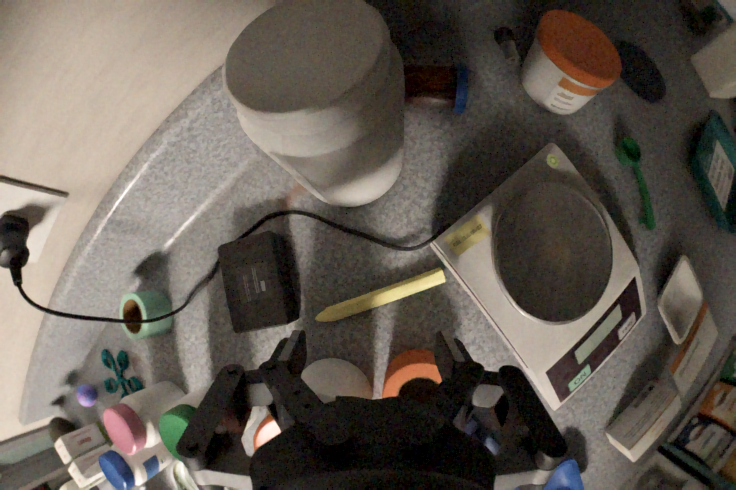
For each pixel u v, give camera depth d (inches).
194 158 8.54
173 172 8.30
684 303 7.82
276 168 10.64
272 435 5.90
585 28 6.38
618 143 8.50
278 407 4.25
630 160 8.09
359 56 4.27
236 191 10.82
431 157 9.90
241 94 4.52
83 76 3.92
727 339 7.05
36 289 6.79
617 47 8.46
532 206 7.33
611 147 8.92
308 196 10.40
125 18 3.63
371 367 9.78
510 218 7.40
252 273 9.45
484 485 2.54
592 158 9.04
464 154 9.75
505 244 7.39
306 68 4.38
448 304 9.56
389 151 6.93
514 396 4.02
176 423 6.82
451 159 9.80
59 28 2.43
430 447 3.07
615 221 8.80
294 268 10.32
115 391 11.28
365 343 9.85
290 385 4.21
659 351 8.09
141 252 10.15
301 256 10.31
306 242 10.31
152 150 7.08
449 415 3.53
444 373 5.80
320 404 3.81
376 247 9.98
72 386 12.12
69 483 7.94
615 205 8.83
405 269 9.81
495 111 9.66
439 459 3.02
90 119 5.02
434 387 9.38
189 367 10.74
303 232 10.35
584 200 7.10
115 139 6.23
